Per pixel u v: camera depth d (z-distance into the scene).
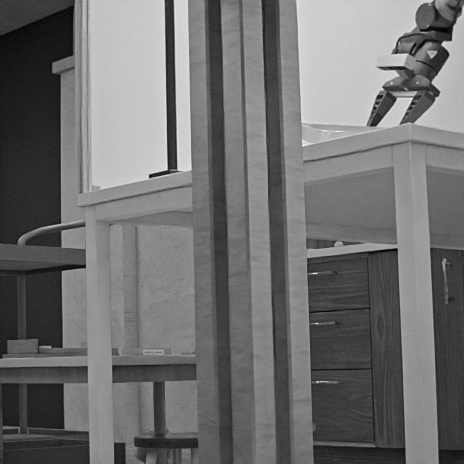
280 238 0.627
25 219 7.072
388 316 4.298
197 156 0.639
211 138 0.634
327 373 4.496
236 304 0.608
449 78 2.983
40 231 4.010
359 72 2.752
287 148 0.633
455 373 4.058
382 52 2.818
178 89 2.377
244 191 0.610
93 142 2.221
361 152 1.672
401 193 1.611
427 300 1.590
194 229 0.637
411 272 1.588
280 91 0.636
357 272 4.423
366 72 2.769
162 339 6.051
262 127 0.622
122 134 2.269
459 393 4.038
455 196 2.167
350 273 4.448
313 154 1.729
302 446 0.614
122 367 2.538
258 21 0.630
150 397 6.089
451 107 2.973
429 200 2.213
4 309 7.176
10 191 7.219
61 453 2.948
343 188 2.034
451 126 2.963
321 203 2.220
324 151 1.713
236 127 0.618
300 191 0.636
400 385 4.232
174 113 2.046
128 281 6.202
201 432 0.621
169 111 2.045
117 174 2.250
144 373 2.576
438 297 4.137
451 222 2.581
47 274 6.858
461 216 2.476
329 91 2.675
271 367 0.606
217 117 0.639
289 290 0.621
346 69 2.723
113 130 2.256
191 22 0.651
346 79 2.719
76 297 6.476
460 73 3.018
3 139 7.326
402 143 1.615
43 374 2.655
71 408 6.441
